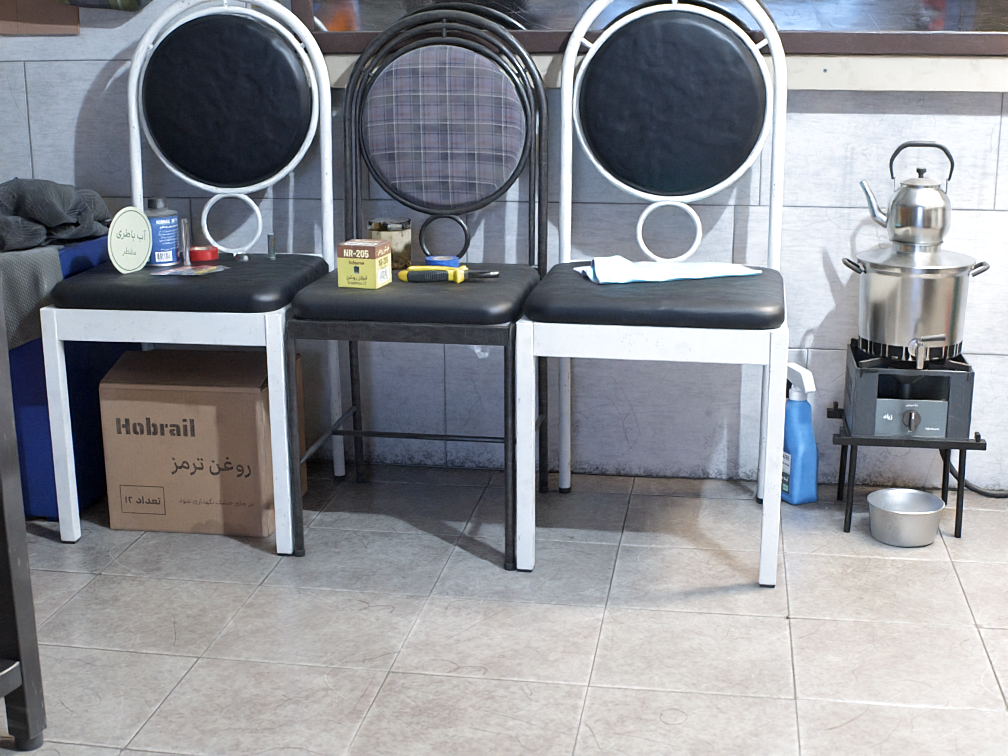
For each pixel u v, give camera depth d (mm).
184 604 2308
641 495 2824
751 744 1852
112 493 2627
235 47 2677
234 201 2932
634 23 2547
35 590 2364
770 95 2560
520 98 2781
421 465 3016
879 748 1836
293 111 2702
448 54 2606
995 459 2806
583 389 2912
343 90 2835
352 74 2683
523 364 2341
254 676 2054
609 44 2562
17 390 2618
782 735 1874
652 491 2847
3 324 1713
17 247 2556
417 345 2947
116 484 2622
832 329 2795
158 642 2167
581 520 2687
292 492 2484
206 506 2607
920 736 1865
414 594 2348
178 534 2623
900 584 2369
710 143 2575
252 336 2418
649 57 2548
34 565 2473
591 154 2643
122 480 2618
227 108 2715
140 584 2391
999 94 2628
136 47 2883
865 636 2172
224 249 2808
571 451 2951
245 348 3013
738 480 2908
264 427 2555
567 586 2377
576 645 2153
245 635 2193
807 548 2535
